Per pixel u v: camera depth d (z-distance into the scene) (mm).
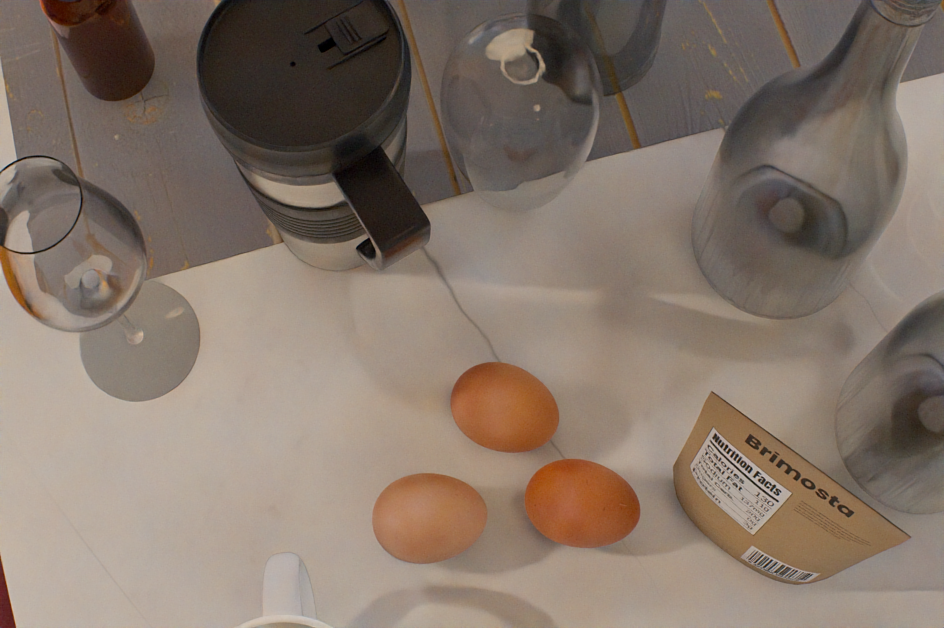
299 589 658
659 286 797
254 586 751
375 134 627
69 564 753
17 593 748
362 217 633
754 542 706
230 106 624
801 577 717
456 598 750
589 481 725
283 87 627
